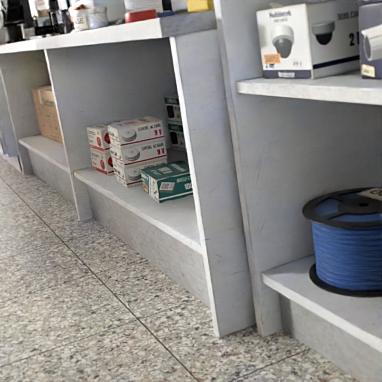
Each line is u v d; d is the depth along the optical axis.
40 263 1.621
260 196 1.038
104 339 1.170
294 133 1.046
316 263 1.003
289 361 1.005
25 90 2.685
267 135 1.024
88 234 1.795
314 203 1.021
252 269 1.064
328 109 1.067
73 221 1.943
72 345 1.166
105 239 1.729
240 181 1.027
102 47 1.865
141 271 1.465
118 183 1.654
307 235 1.092
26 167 2.741
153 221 1.319
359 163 1.114
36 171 2.669
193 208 1.338
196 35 0.997
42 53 2.690
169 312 1.238
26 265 1.622
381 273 0.919
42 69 2.701
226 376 0.990
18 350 1.179
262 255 1.059
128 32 1.101
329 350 0.979
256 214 1.041
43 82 2.712
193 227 1.217
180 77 0.998
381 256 0.912
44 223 1.970
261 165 1.029
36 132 2.734
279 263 1.077
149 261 1.515
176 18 0.978
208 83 1.019
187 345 1.102
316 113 1.058
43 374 1.080
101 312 1.284
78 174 1.841
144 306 1.281
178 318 1.207
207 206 1.056
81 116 1.872
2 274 1.585
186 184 1.426
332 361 0.978
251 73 0.993
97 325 1.230
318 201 1.028
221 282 1.093
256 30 0.984
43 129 2.615
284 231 1.070
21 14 2.307
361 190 1.051
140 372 1.040
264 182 1.037
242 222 1.091
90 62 1.857
